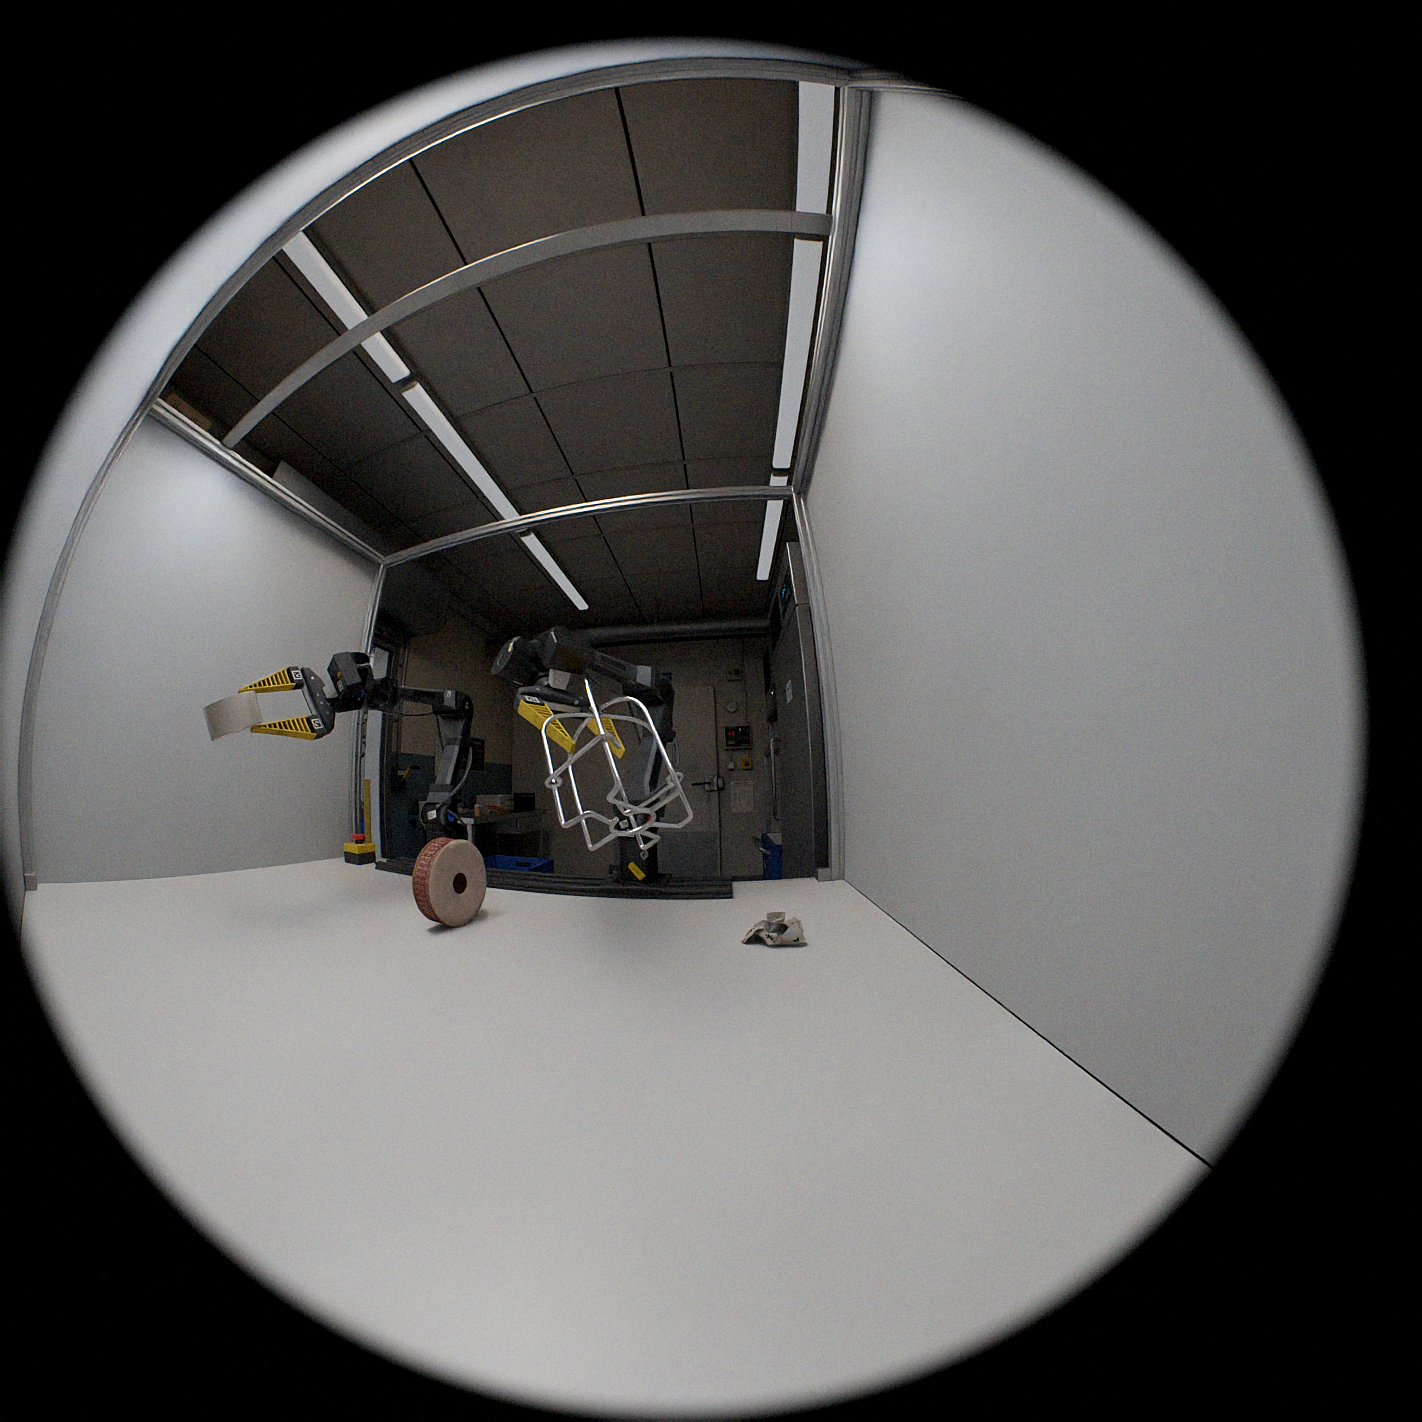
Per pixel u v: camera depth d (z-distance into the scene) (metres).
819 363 0.508
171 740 0.402
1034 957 0.209
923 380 0.282
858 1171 0.117
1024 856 0.246
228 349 0.418
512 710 4.181
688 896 0.731
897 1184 0.100
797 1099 0.192
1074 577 0.176
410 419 1.258
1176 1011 0.065
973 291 0.145
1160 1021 0.073
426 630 2.474
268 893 0.474
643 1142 0.161
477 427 1.423
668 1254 0.078
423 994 0.311
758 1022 0.301
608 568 2.936
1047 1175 0.058
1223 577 0.061
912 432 0.344
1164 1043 0.063
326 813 0.862
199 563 0.431
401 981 0.327
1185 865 0.091
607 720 0.590
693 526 2.431
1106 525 0.135
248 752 0.618
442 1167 0.112
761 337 1.063
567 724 4.089
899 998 0.299
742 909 0.652
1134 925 0.120
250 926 0.329
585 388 1.310
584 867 3.881
